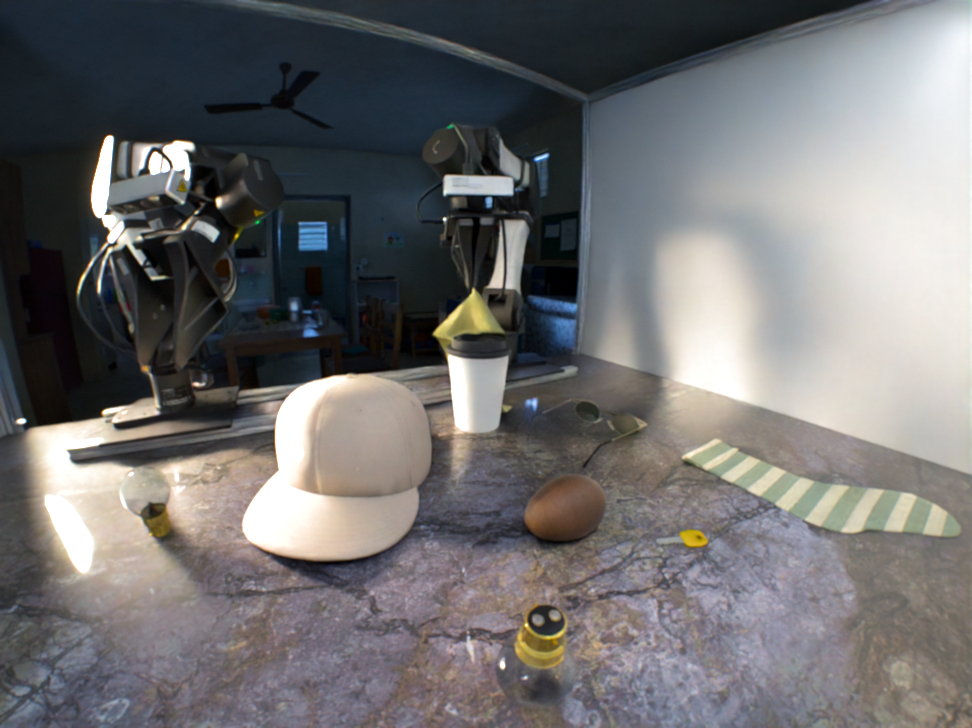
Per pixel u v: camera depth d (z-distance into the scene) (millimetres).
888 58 324
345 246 4650
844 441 459
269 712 143
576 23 1716
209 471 377
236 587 226
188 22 1385
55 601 165
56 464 328
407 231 4898
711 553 274
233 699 145
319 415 317
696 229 701
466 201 475
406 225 4870
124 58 1512
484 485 398
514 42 1980
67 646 140
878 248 410
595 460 452
